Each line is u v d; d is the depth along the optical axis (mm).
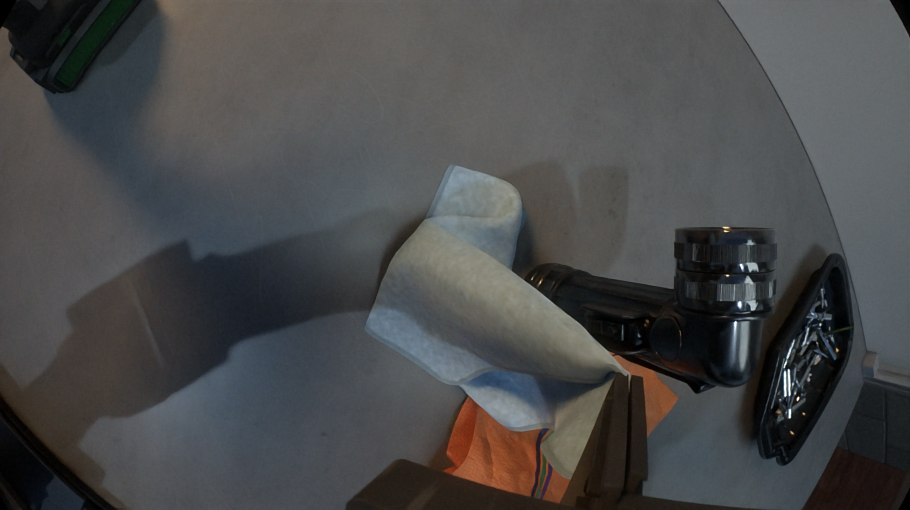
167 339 264
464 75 317
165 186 257
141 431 258
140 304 256
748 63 424
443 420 331
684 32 386
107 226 244
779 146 449
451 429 334
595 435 149
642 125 371
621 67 361
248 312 282
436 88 311
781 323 470
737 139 417
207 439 276
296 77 280
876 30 247
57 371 232
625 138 365
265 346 287
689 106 390
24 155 211
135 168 249
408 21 300
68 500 204
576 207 353
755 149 430
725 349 165
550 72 339
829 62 339
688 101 389
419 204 314
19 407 216
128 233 250
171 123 255
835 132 405
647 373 367
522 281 220
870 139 357
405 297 296
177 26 247
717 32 404
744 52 422
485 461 292
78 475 237
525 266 342
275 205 284
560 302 291
